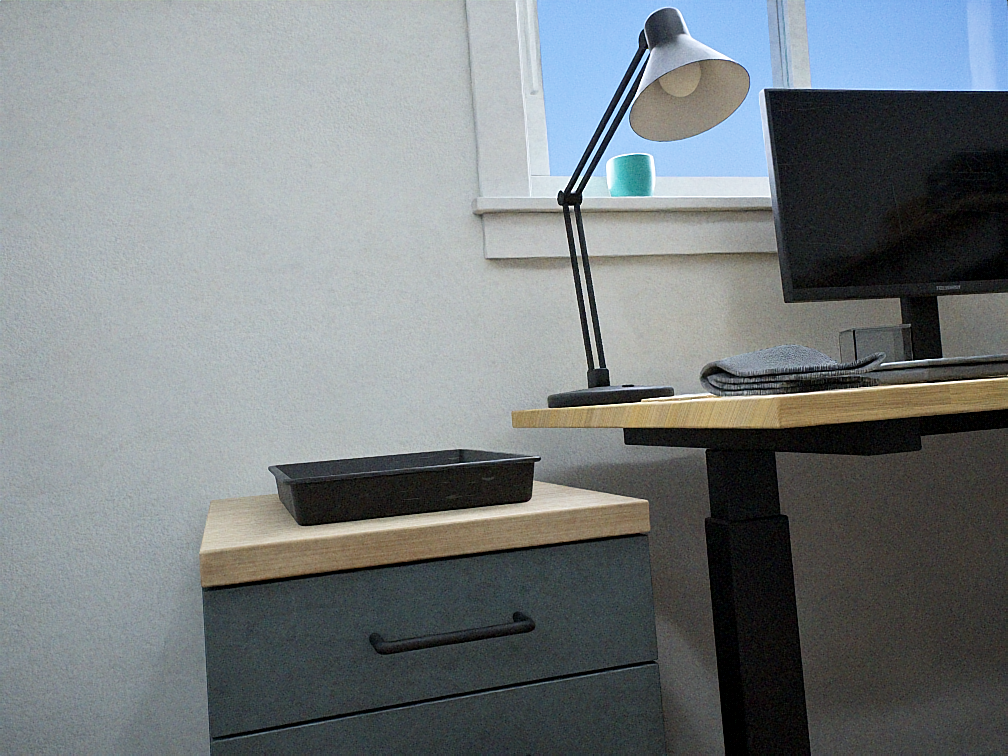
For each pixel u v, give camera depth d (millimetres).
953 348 1618
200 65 1261
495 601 787
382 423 1306
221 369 1245
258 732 725
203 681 1215
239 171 1268
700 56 936
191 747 1206
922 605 1565
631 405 914
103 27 1227
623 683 818
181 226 1240
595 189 1532
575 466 1391
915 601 1561
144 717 1191
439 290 1343
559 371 1393
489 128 1365
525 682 800
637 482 1421
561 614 805
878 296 1338
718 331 1480
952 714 1568
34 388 1175
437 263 1345
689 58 937
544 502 873
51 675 1162
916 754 1542
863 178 1355
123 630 1190
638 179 1444
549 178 1509
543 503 865
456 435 1338
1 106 1185
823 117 1351
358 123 1322
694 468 1452
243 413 1250
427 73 1358
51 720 1160
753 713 989
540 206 1365
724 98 1023
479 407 1351
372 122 1328
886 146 1373
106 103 1222
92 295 1202
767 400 685
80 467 1186
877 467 1555
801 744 1005
